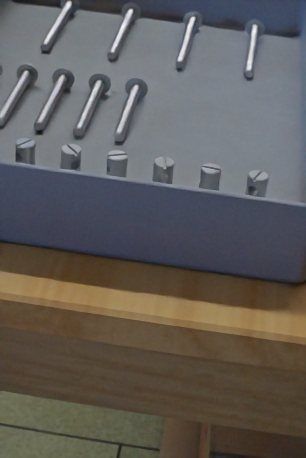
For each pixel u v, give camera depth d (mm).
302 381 460
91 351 466
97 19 649
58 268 411
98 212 407
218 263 413
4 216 413
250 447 1074
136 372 469
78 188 402
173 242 410
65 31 626
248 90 574
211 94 564
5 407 1391
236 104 555
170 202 400
